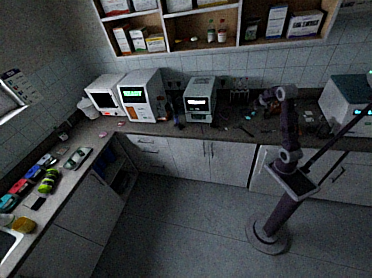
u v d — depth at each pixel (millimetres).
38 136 1535
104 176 1792
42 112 1553
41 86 1530
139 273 1547
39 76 1508
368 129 1075
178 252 1611
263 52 1356
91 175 1437
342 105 1108
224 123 1465
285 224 1625
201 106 1382
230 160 1568
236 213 1770
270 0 1118
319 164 1297
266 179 1619
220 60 1489
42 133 1566
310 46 1249
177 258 1579
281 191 1702
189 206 1907
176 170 1972
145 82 1414
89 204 1438
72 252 1309
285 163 907
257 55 1383
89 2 1422
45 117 1581
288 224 1621
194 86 1435
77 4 1458
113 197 1737
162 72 1724
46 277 1127
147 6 1163
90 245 1482
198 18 1297
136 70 1643
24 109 1398
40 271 1087
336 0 895
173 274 1500
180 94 1843
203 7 1084
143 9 1184
